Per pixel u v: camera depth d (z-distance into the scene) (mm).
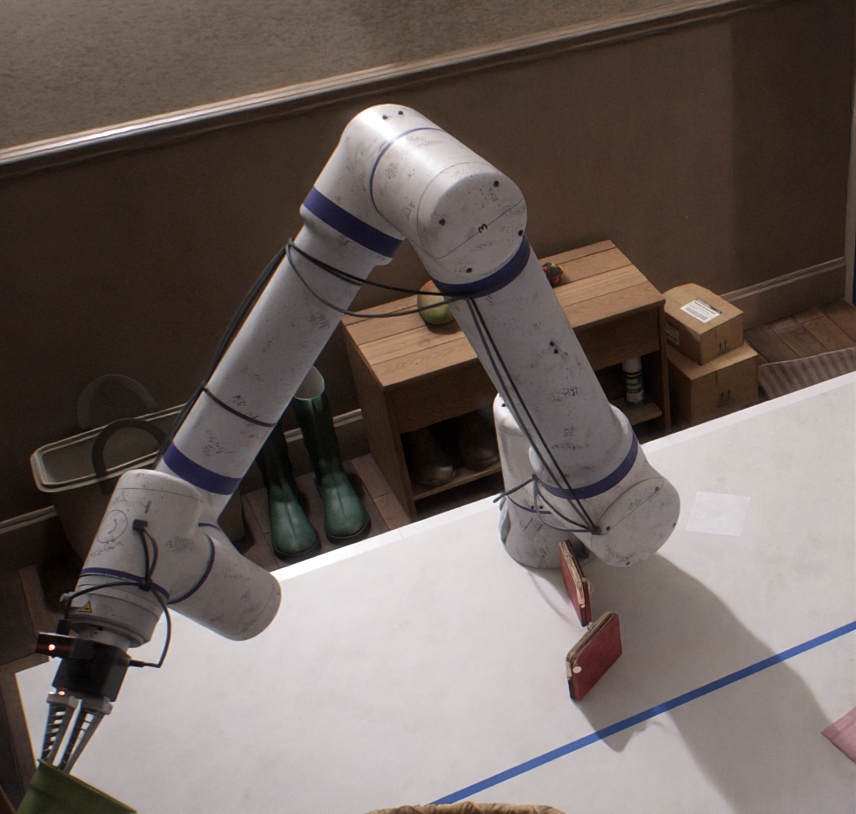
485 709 2114
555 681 2157
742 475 2528
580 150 3614
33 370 3203
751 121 3840
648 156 3733
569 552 2216
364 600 2285
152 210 3134
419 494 3555
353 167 1741
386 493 3674
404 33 3199
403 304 3541
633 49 3526
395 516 3607
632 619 2257
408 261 3541
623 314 3528
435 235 1636
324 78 3164
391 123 1730
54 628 3303
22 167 2933
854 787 2010
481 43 3309
